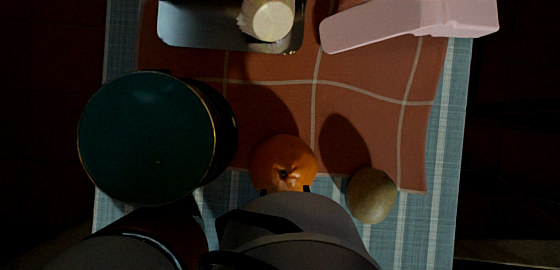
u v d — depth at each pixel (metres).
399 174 0.251
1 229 1.098
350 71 0.248
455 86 0.252
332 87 0.248
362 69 0.248
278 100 0.245
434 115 0.252
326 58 0.247
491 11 0.226
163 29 0.238
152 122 0.176
